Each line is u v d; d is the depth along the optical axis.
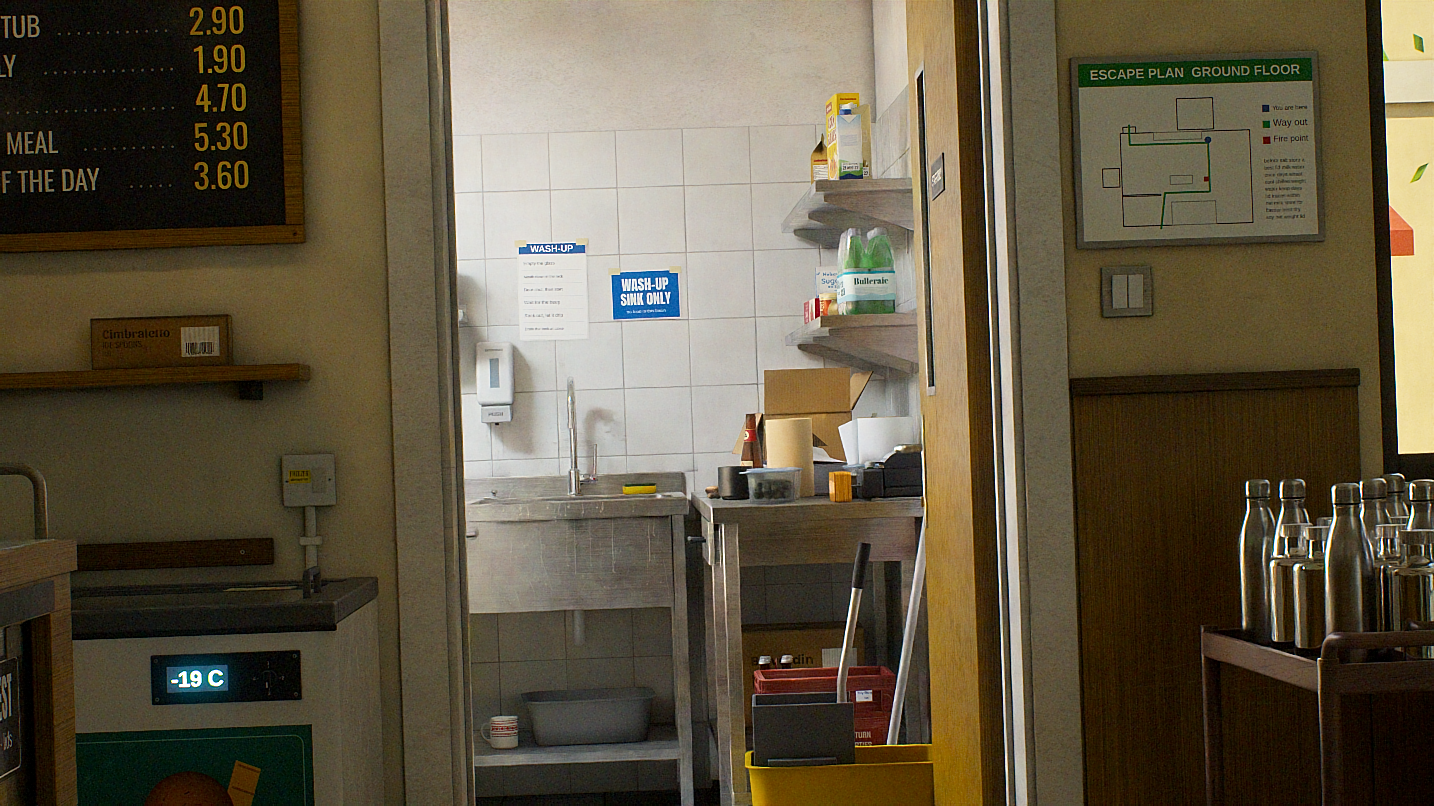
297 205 4.207
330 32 4.238
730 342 7.655
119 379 4.069
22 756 2.304
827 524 6.321
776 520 5.996
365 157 4.238
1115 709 4.259
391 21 4.230
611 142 7.650
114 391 4.219
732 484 6.558
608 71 7.656
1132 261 4.280
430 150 4.232
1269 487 4.011
